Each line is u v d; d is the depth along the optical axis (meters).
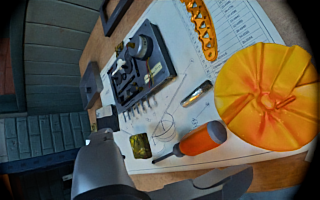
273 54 0.107
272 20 0.134
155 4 0.255
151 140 0.286
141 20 0.287
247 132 0.119
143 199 0.072
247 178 0.108
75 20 0.447
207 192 0.087
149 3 0.267
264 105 0.117
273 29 0.134
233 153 0.175
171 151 0.250
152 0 0.261
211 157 0.197
